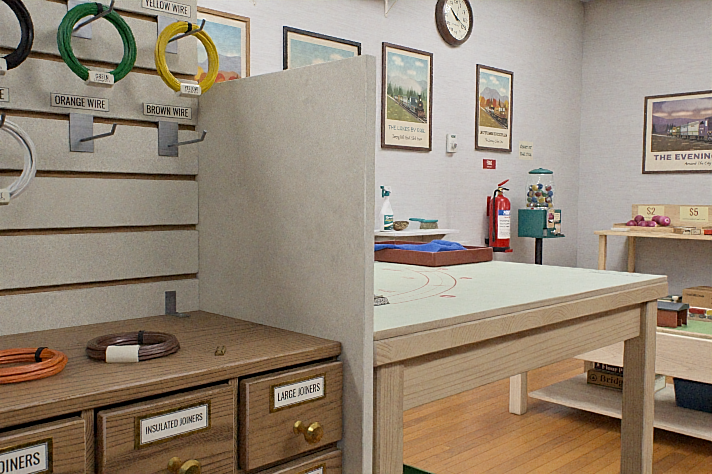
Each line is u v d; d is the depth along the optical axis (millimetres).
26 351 741
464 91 4717
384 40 4143
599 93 5740
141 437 663
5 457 577
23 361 742
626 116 5587
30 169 838
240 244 1001
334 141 853
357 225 829
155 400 683
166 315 1031
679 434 2992
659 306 3010
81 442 624
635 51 5518
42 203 911
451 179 4664
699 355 2630
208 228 1059
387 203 4045
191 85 986
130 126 991
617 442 2886
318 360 878
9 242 885
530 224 4948
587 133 5827
